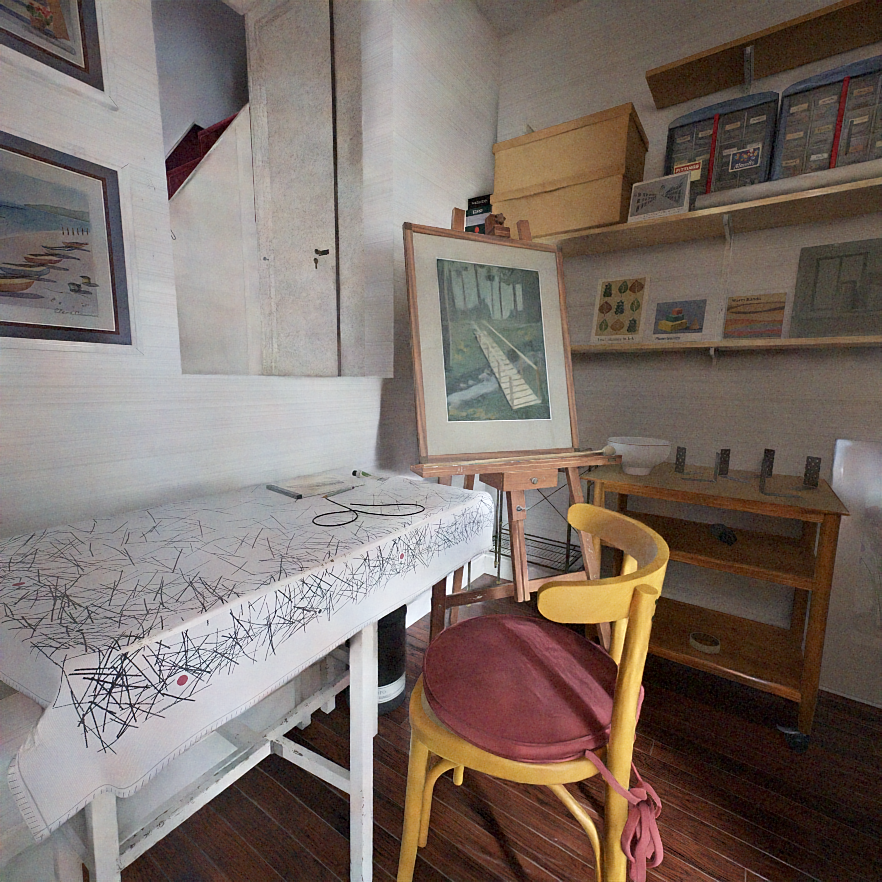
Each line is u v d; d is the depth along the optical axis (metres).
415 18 1.700
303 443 1.452
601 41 1.956
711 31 1.749
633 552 0.933
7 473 0.888
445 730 0.813
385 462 1.790
